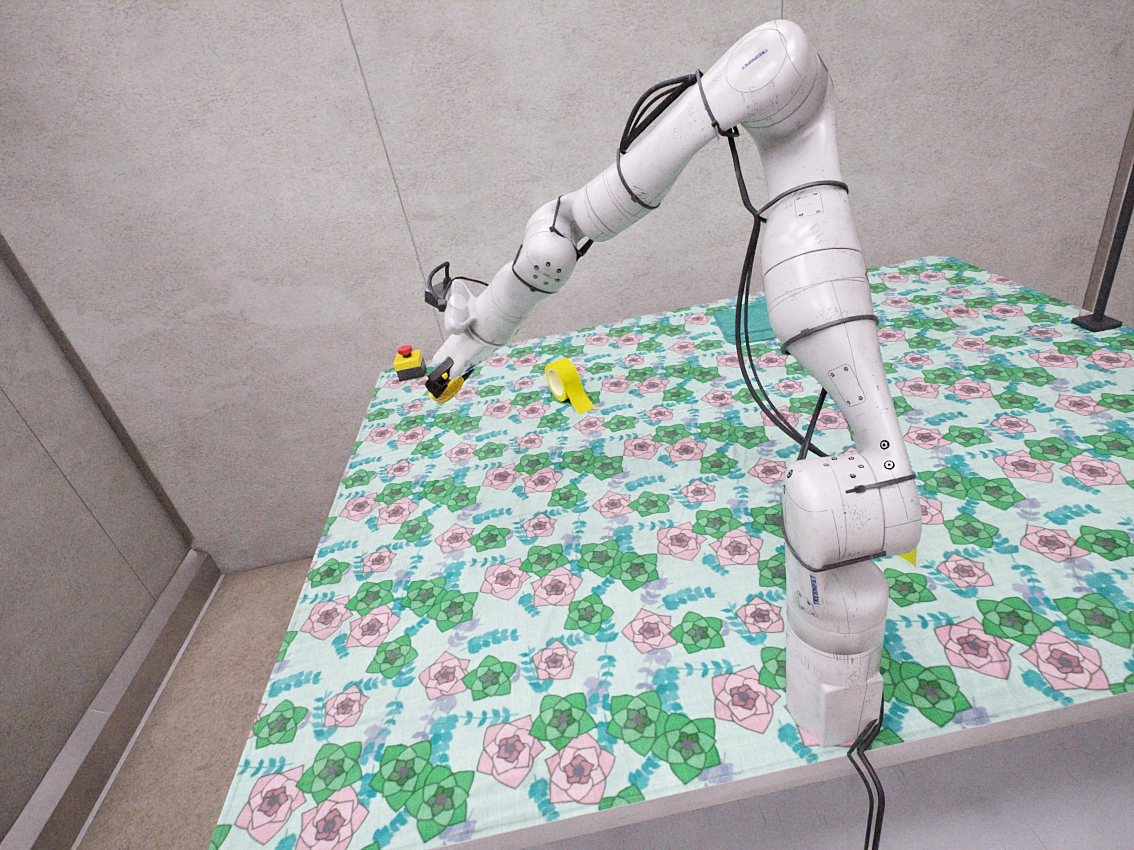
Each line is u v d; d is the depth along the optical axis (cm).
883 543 51.5
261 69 155.2
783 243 56.7
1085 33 171.6
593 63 162.4
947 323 141.8
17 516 158.7
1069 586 77.2
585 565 94.9
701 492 105.1
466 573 97.9
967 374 122.2
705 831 109.0
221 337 187.4
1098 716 68.6
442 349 93.0
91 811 156.9
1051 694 66.2
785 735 67.3
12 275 172.0
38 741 152.0
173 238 172.3
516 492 114.2
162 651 192.7
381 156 167.8
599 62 162.4
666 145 64.9
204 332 186.1
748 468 108.5
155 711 181.8
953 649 72.6
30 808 145.3
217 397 196.7
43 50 148.6
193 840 146.8
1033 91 177.6
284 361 193.2
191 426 200.6
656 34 160.7
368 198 172.6
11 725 146.2
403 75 159.1
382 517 114.7
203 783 159.1
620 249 187.3
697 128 62.4
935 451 103.8
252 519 220.7
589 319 197.2
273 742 77.6
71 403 183.4
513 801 66.2
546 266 75.8
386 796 69.1
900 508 50.3
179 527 218.7
